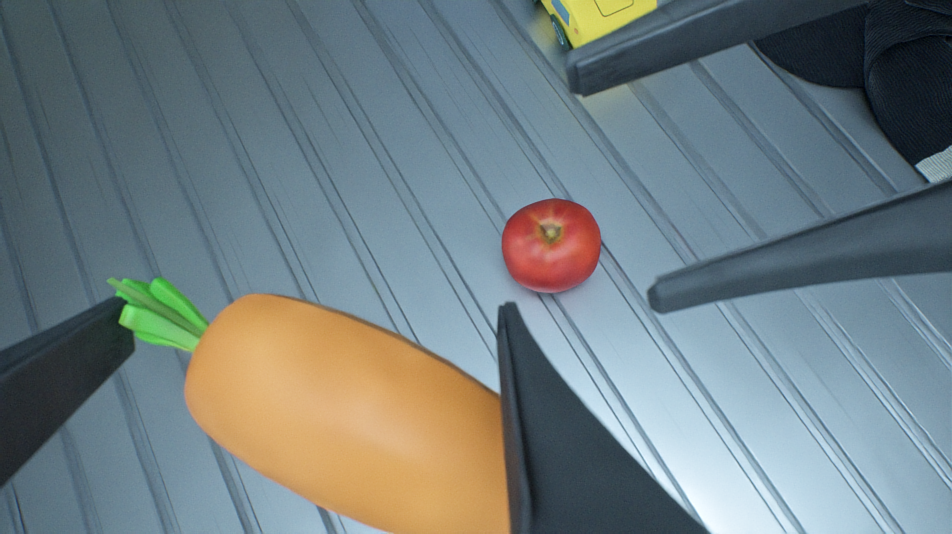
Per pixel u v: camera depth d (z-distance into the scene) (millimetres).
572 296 478
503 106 547
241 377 144
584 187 507
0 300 530
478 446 142
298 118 560
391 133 544
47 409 131
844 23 524
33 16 639
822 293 458
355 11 594
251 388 143
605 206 500
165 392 487
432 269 497
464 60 576
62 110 592
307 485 145
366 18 605
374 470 140
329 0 602
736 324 470
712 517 417
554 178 517
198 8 617
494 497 141
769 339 451
